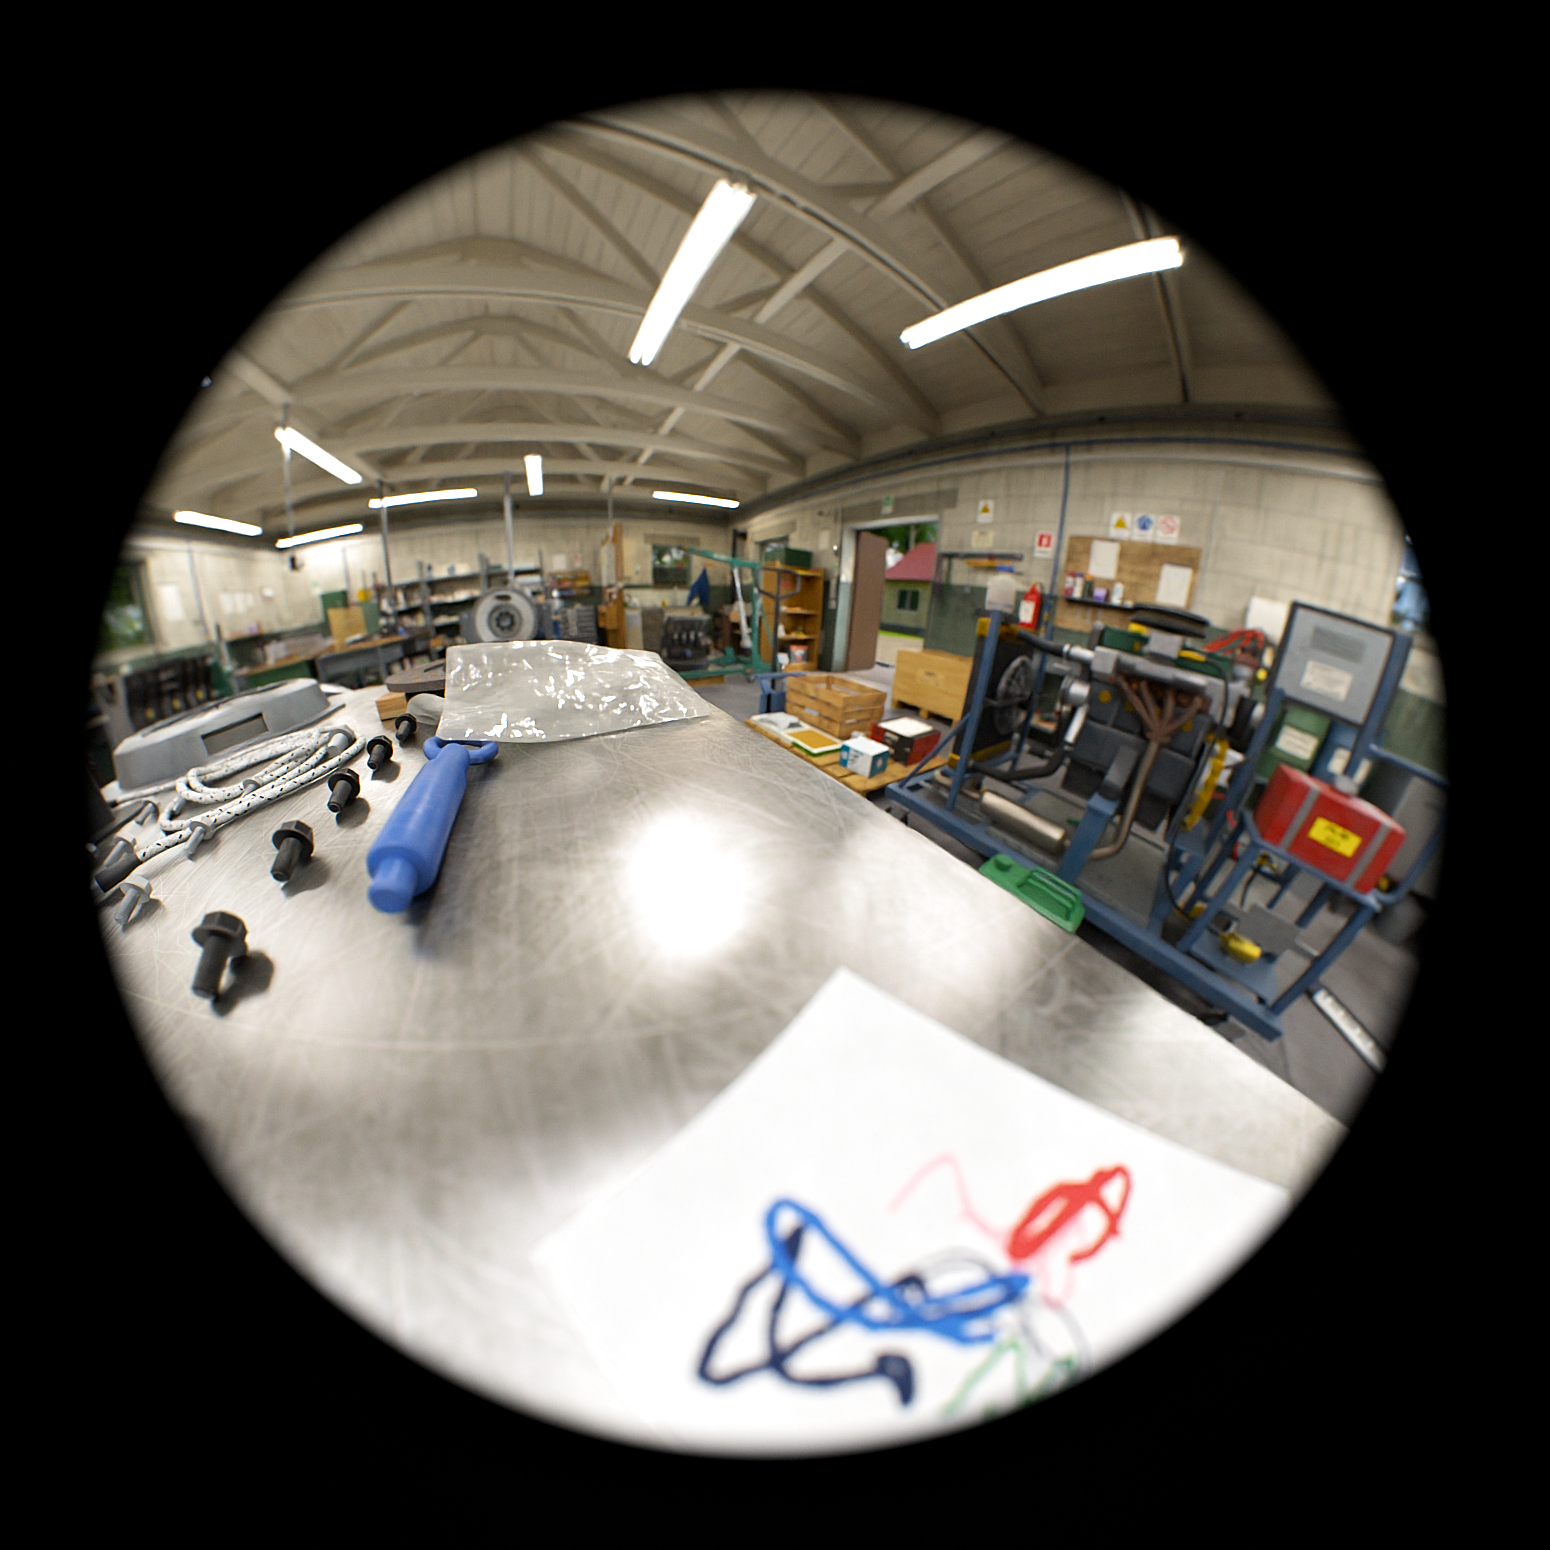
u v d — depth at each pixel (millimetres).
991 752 1473
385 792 129
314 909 65
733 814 135
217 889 55
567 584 5654
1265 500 911
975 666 1197
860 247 853
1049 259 799
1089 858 934
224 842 74
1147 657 716
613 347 2585
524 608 1287
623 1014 63
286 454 1045
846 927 88
